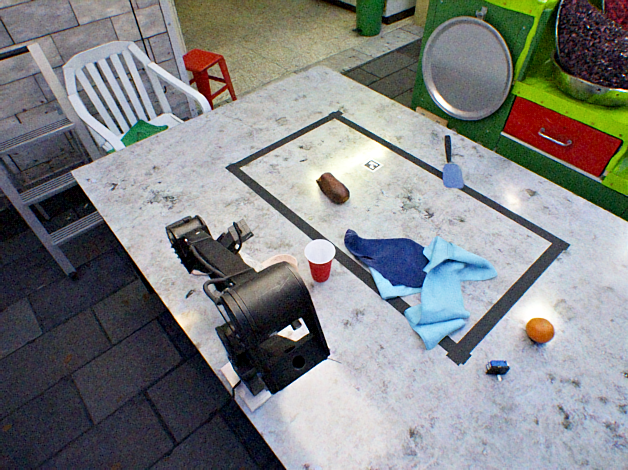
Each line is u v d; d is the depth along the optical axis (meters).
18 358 1.764
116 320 1.894
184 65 2.517
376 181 1.359
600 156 1.406
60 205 2.350
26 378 1.702
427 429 0.828
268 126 1.587
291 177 1.376
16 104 2.009
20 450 1.510
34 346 1.804
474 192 1.318
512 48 1.445
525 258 1.131
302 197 1.308
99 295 1.989
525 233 1.195
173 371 1.726
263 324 0.414
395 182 1.355
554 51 1.479
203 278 1.093
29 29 1.871
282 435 0.823
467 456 0.793
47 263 2.129
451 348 0.950
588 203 1.280
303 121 1.609
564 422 0.833
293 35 4.117
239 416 1.598
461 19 1.500
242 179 1.371
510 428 0.827
